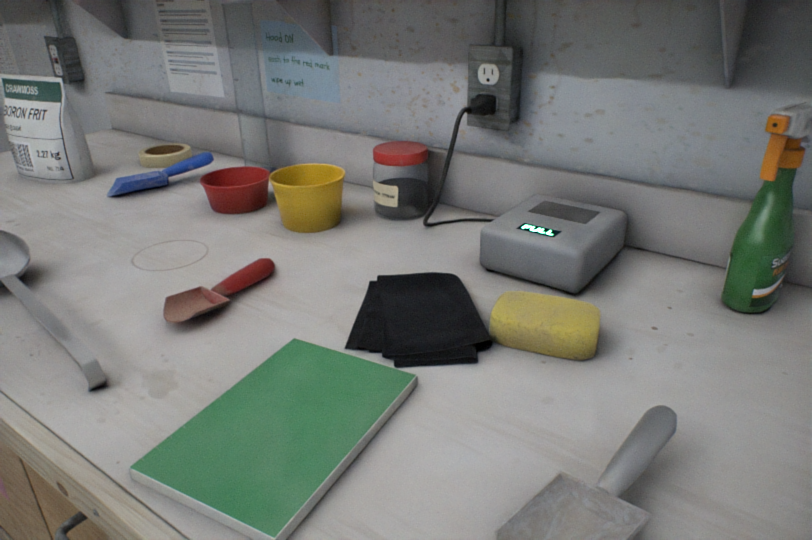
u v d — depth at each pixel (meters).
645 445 0.455
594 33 0.805
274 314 0.716
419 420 0.544
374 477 0.485
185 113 1.363
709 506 0.452
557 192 0.896
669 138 0.797
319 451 0.495
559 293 0.746
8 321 0.715
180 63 1.342
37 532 0.789
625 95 0.810
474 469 0.490
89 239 0.928
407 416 0.550
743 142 0.748
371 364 0.601
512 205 0.949
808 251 0.730
